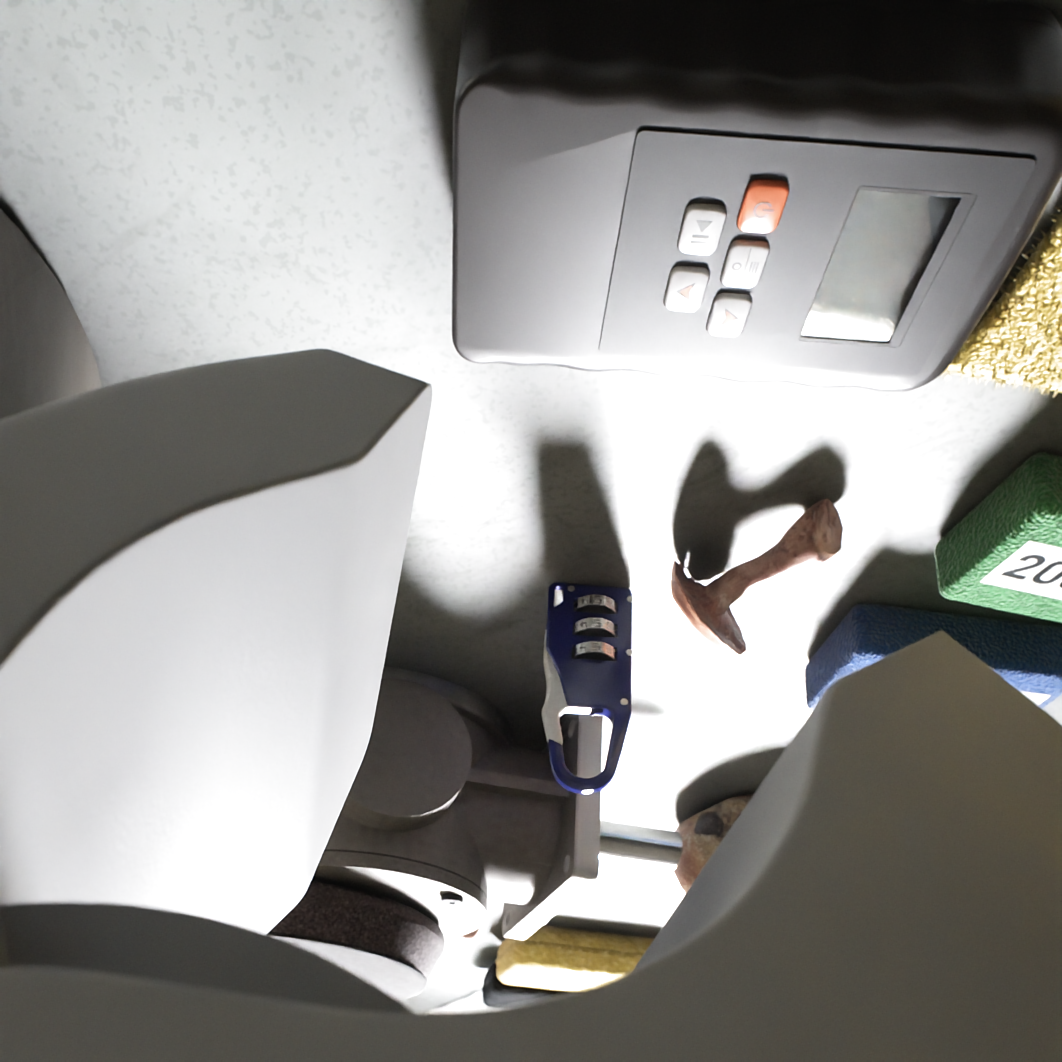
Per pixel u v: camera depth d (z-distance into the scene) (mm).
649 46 180
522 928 499
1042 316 246
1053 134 182
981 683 93
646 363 235
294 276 256
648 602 377
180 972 66
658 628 393
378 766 404
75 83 215
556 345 232
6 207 243
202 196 237
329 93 214
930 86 179
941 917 67
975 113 181
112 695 78
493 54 180
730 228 202
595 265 212
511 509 333
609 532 341
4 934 65
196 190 236
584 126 186
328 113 218
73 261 256
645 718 461
